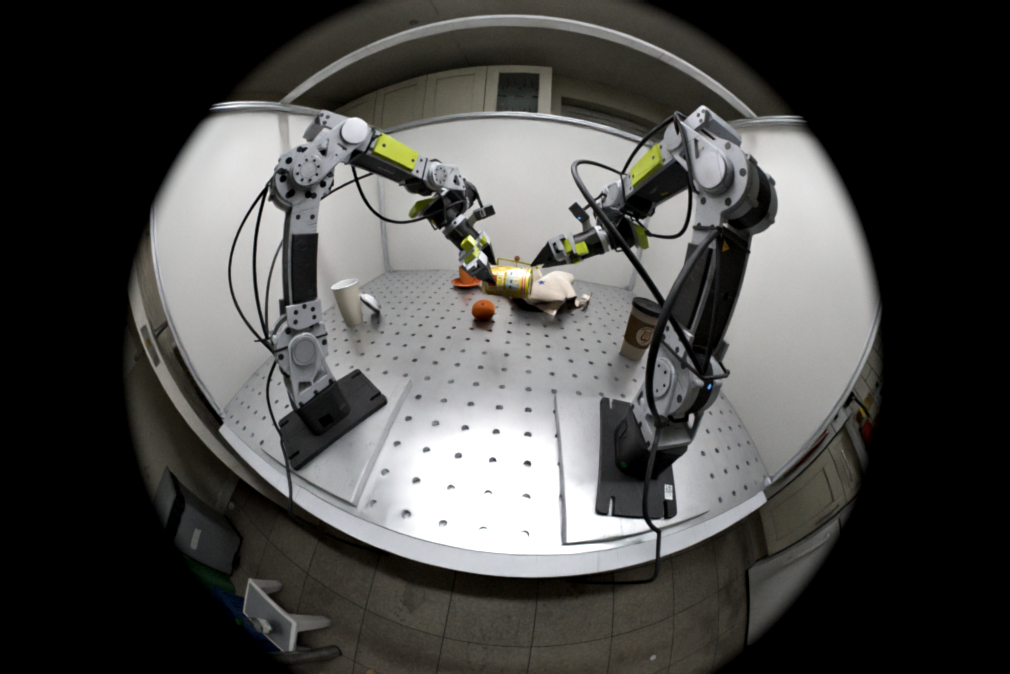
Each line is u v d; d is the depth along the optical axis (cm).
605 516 21.1
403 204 87.2
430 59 44.6
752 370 31.1
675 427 22.1
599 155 66.4
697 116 6.5
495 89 65.5
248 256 28.3
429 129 63.3
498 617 43.1
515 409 37.8
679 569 46.8
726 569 33.0
